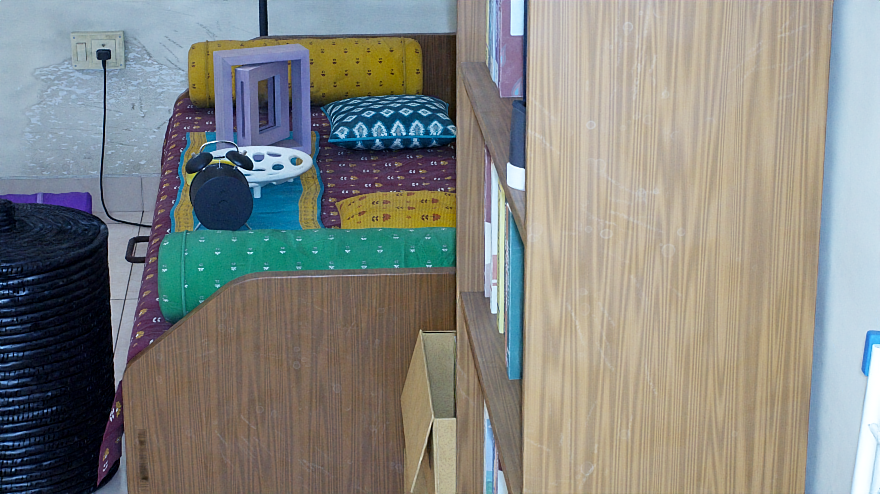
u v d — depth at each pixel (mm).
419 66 4940
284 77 4549
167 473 3465
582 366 2019
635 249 1985
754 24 1926
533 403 2027
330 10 5498
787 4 1922
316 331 3407
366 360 3430
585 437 2042
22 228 3827
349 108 4641
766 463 2066
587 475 2055
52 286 3706
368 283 3388
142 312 3619
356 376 3437
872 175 1862
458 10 2696
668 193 1970
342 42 4956
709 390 2037
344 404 3451
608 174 1960
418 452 3001
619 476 2058
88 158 5572
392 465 3492
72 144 5557
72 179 5577
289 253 3480
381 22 5518
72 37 5438
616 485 2061
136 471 3460
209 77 4897
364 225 3825
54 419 3776
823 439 2058
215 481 3476
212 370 3415
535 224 1970
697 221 1981
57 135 5546
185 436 3447
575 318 2003
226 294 3376
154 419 3434
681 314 2010
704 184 1970
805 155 1969
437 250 3492
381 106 4606
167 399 3424
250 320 3393
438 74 5158
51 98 5514
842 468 1989
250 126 4470
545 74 1925
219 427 3447
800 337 2027
